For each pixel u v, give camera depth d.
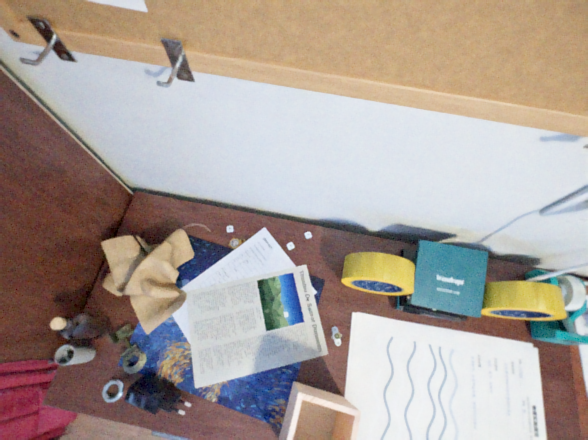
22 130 0.360
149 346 0.485
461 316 0.502
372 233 0.611
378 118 0.319
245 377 0.472
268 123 0.360
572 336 0.459
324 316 0.512
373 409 0.462
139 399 0.423
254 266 0.537
